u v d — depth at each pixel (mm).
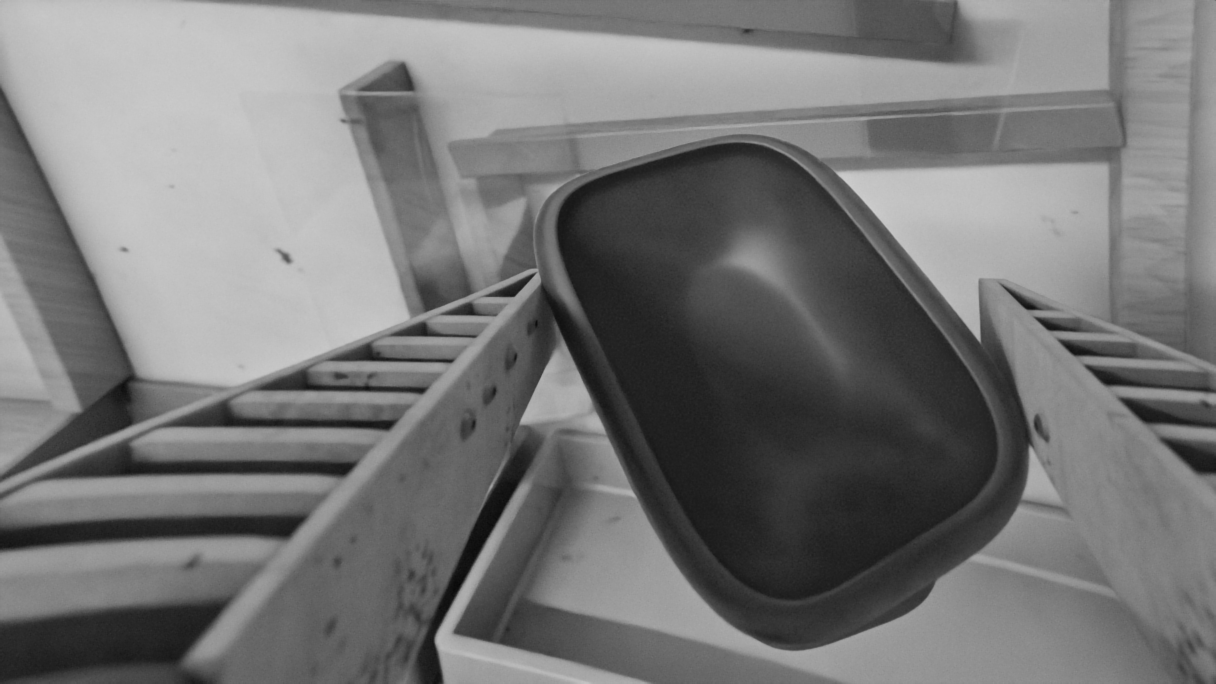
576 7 363
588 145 389
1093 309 397
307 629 73
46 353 571
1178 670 91
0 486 87
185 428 96
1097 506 103
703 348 154
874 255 145
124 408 620
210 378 598
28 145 553
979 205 392
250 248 538
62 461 90
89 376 588
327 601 76
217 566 73
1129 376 111
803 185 158
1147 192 331
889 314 144
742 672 426
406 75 450
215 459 93
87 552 76
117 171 542
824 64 386
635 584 466
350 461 92
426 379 110
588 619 454
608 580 470
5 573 75
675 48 403
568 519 506
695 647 436
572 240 156
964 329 134
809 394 147
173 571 73
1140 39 310
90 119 530
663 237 163
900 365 142
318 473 92
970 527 117
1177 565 86
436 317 131
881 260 143
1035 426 119
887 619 203
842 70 385
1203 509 80
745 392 148
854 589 114
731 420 145
